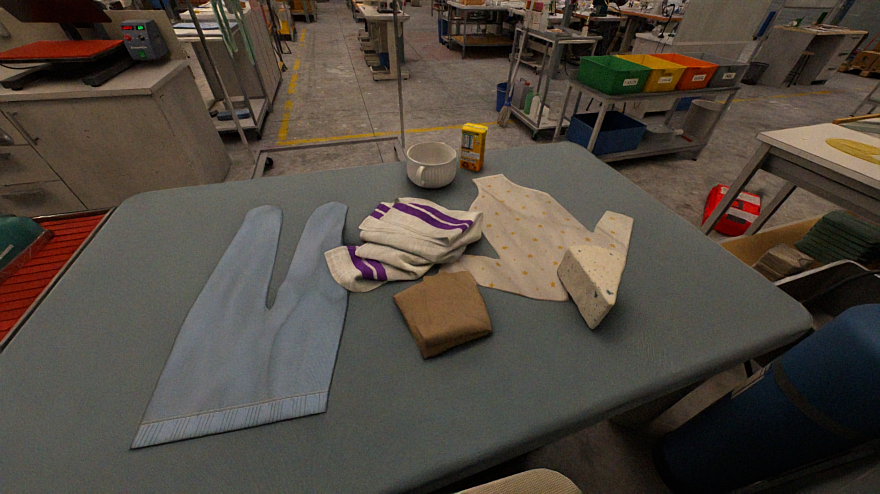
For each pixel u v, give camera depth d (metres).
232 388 0.371
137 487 0.302
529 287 0.507
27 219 0.551
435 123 3.249
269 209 0.632
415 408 0.365
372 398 0.371
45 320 0.431
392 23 3.935
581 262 0.457
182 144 1.808
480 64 5.266
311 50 5.546
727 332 0.460
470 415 0.362
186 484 0.305
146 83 1.620
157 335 0.421
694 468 0.913
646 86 2.185
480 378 0.394
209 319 0.439
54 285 0.495
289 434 0.340
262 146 2.705
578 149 0.912
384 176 0.754
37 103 1.484
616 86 2.091
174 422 0.342
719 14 3.049
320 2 11.464
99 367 0.386
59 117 1.540
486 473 1.026
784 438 0.689
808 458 0.687
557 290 0.506
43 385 0.367
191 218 0.607
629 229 0.635
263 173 2.373
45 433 0.332
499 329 0.449
